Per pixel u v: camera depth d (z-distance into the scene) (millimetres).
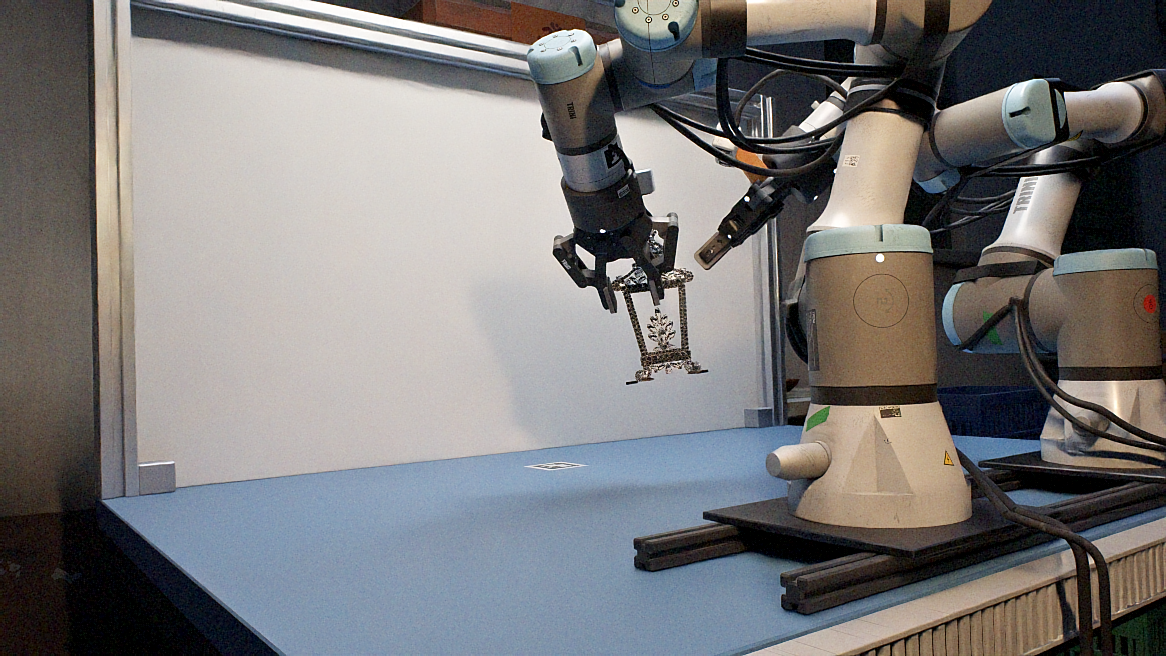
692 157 1608
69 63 1659
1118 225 4384
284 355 1161
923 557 549
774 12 667
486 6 1896
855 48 799
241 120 1141
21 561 1584
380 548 695
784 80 2839
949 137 892
